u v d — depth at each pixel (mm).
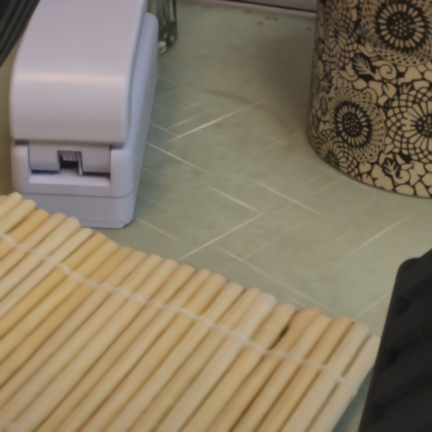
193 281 276
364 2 314
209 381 248
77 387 245
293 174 345
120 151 304
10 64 403
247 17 448
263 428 235
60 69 295
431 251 97
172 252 307
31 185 308
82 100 293
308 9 457
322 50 340
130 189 311
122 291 273
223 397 245
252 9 463
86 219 314
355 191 338
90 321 264
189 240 312
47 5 320
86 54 299
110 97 293
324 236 317
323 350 256
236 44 425
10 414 237
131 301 271
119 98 293
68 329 262
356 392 250
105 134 298
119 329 263
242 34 433
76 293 274
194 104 381
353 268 304
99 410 238
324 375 249
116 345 256
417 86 318
